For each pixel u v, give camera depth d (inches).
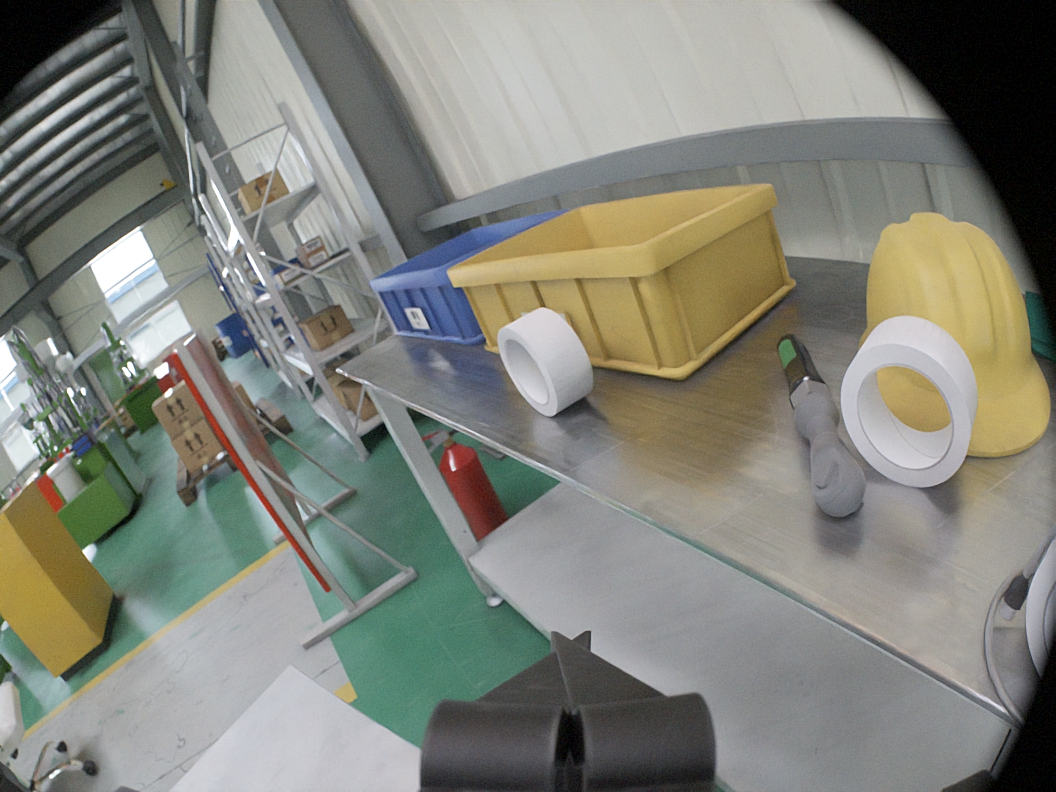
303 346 101.72
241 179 132.14
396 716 54.04
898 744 22.19
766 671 32.30
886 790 20.41
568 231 34.22
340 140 65.57
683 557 44.95
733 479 15.33
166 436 277.43
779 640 33.68
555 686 4.08
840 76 20.36
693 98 32.47
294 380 184.29
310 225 148.00
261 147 144.59
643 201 29.14
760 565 12.33
